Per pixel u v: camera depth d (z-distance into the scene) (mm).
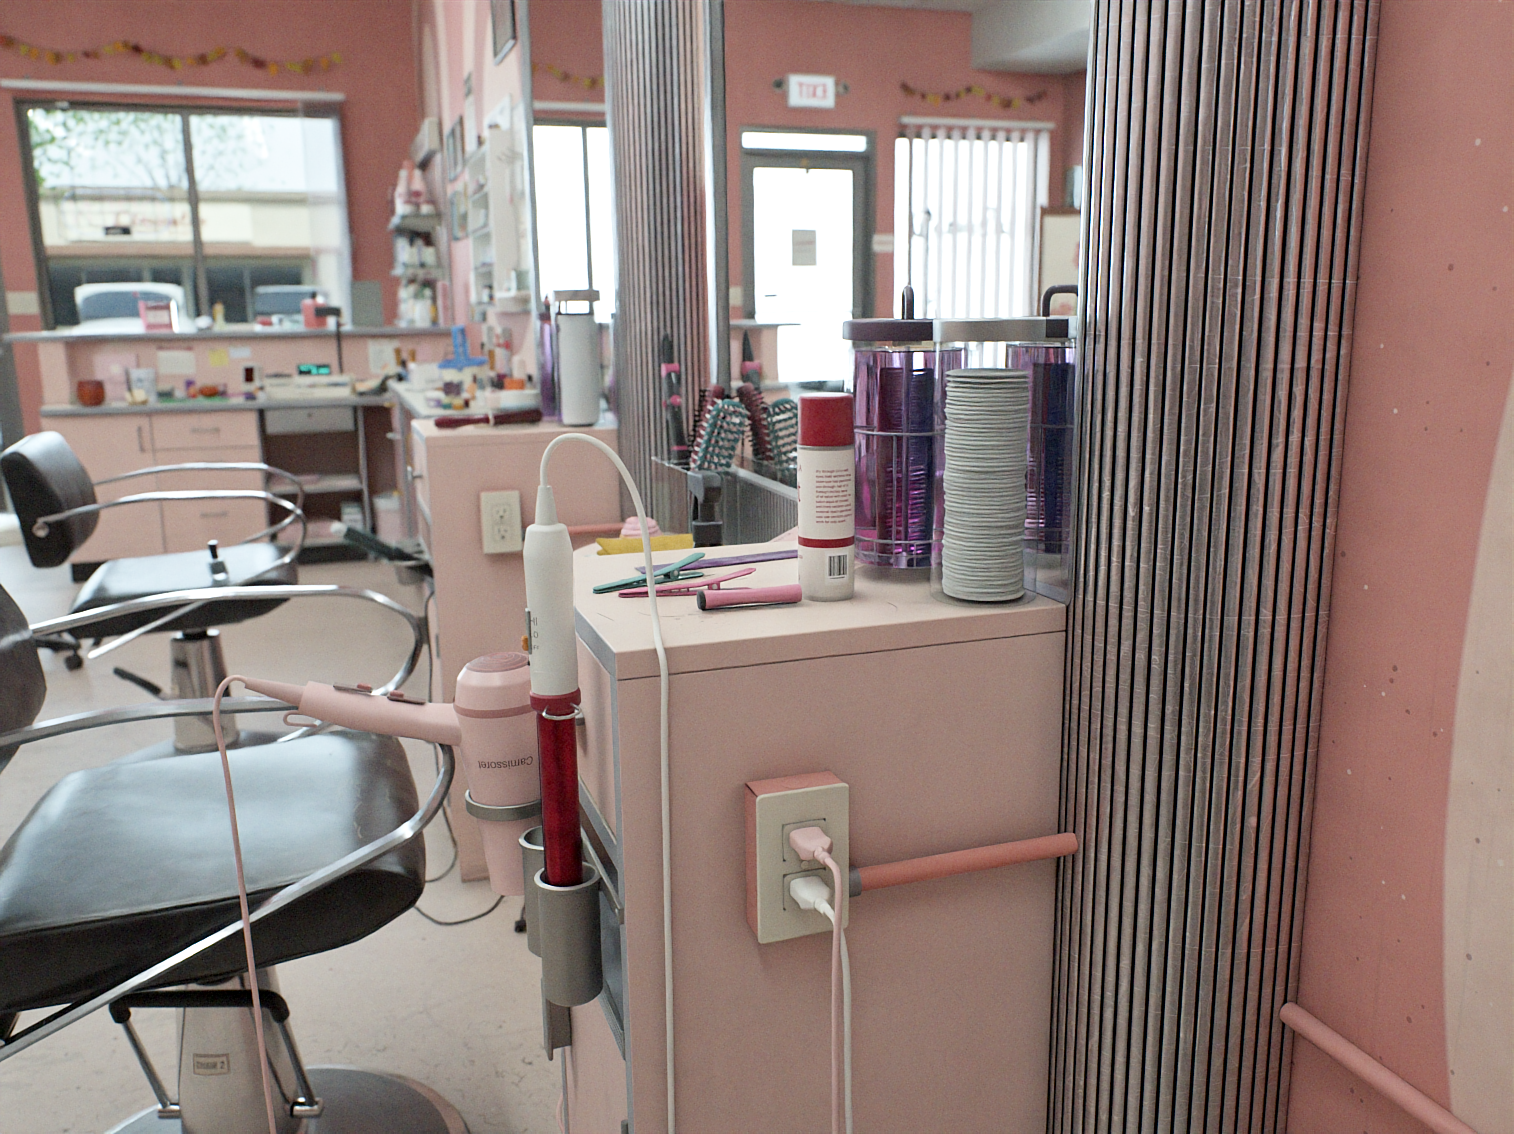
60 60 6927
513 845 1158
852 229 1396
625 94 2329
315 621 4771
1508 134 779
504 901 2517
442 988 2199
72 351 5536
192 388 5703
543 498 930
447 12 5828
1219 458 914
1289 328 891
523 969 2259
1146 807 987
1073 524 1006
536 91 3132
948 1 1152
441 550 2453
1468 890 854
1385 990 931
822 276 1488
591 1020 1136
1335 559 943
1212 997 1002
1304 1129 1025
